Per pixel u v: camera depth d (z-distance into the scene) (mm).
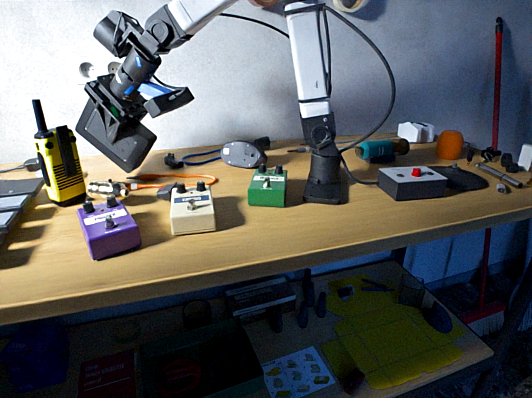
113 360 884
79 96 794
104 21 541
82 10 726
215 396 760
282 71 938
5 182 578
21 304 343
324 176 638
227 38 856
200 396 802
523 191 658
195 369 852
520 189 668
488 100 1243
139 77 584
